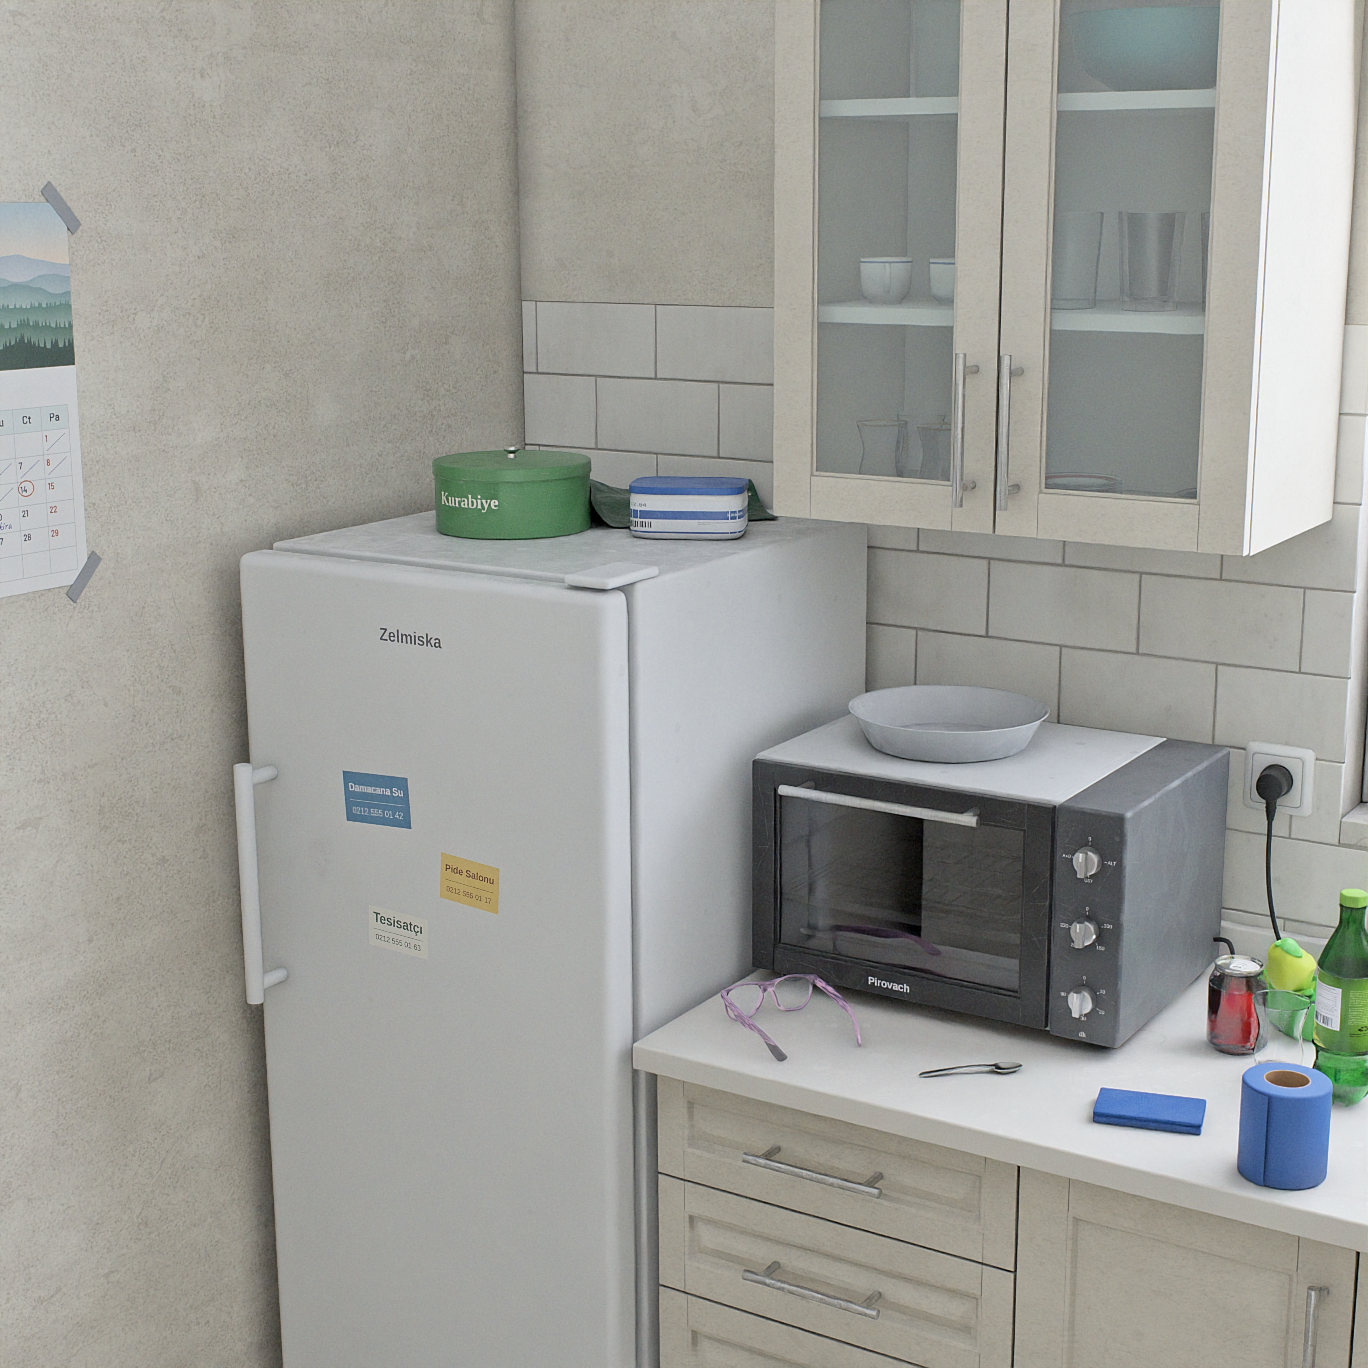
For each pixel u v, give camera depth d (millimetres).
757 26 2786
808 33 2397
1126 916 2338
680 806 2488
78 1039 2523
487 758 2437
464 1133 2571
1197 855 2519
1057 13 2244
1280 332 2261
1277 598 2565
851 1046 2421
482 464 2659
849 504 2487
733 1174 2441
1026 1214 2243
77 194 2373
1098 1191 2192
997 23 2277
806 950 2563
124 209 2433
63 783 2457
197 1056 2695
